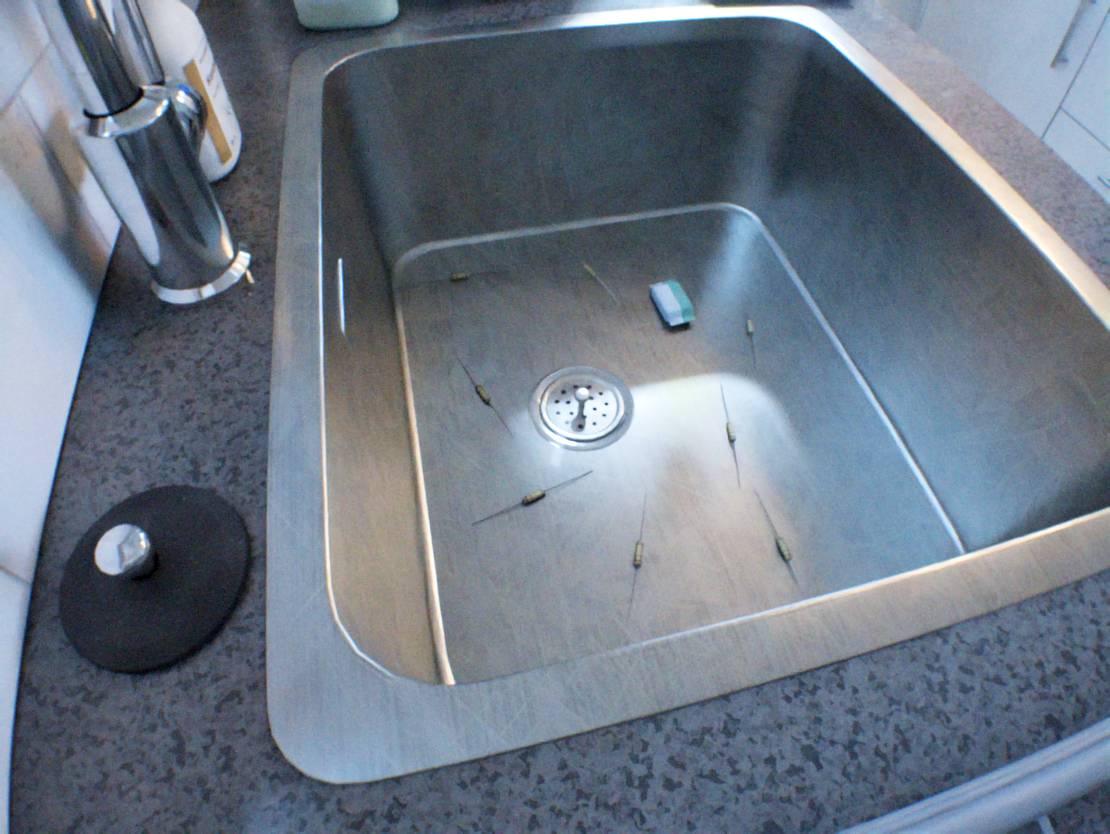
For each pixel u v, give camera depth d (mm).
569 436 490
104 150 240
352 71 470
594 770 198
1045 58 1442
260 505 249
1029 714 206
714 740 203
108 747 195
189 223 282
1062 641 220
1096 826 183
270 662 213
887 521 454
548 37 494
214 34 496
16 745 193
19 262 249
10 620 208
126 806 185
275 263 330
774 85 556
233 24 507
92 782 188
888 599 229
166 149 255
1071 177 396
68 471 256
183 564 225
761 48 537
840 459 484
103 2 347
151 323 305
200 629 215
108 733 198
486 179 579
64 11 203
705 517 455
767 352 545
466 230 615
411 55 480
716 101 571
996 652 219
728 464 480
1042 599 230
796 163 570
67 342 280
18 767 188
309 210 353
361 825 187
